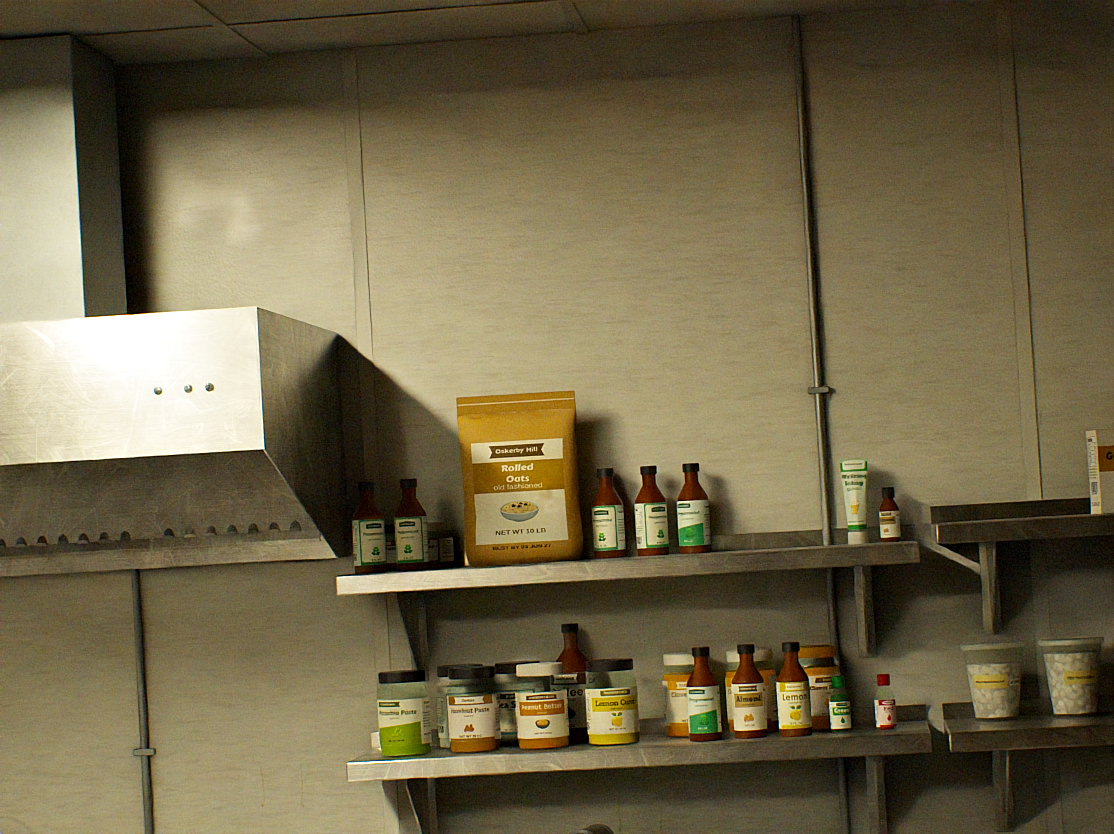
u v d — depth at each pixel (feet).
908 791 17.362
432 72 17.780
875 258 17.475
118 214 17.516
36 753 17.903
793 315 17.515
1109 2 17.380
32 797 17.898
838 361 17.479
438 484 17.701
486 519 17.164
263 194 17.863
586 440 17.618
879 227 17.478
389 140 17.794
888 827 17.368
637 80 17.651
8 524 17.822
